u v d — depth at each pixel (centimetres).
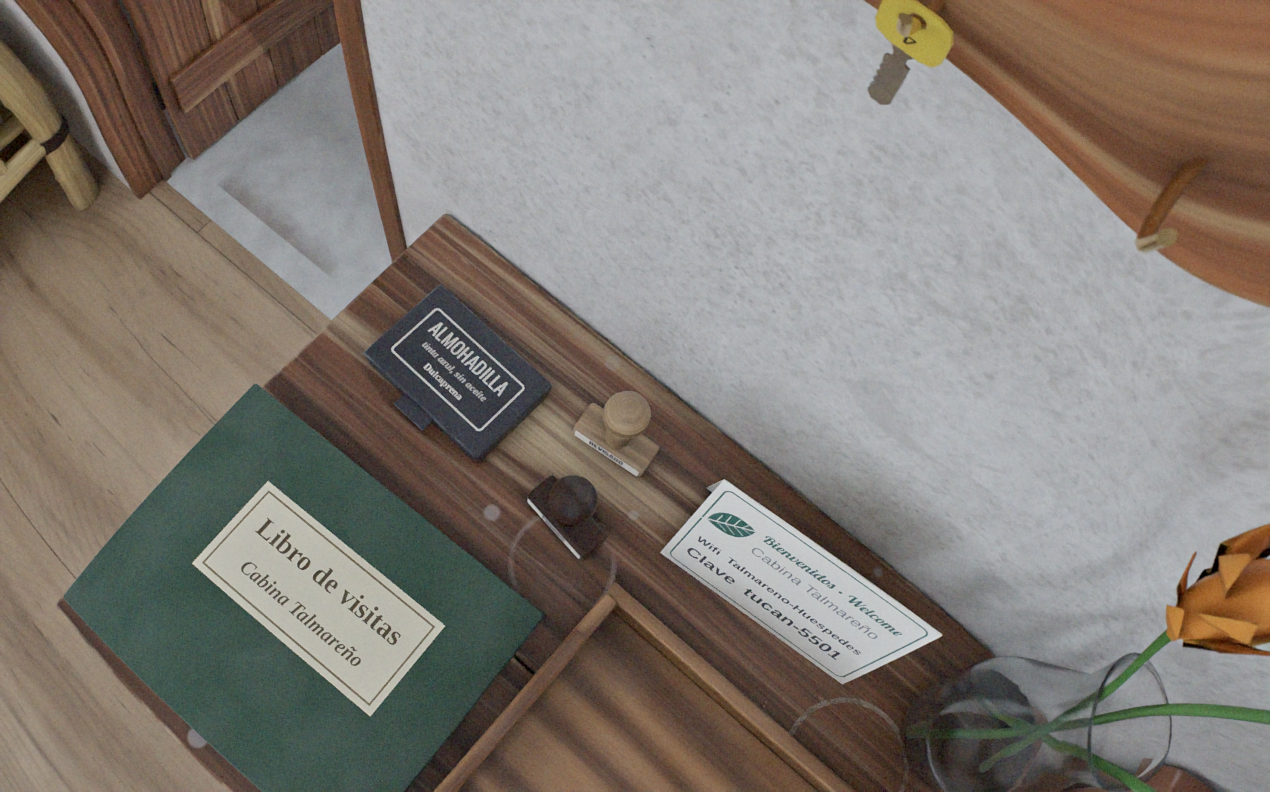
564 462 54.3
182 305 141.7
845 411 43.9
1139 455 28.6
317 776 46.3
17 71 104.1
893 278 33.5
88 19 97.3
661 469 54.5
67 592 48.1
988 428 36.4
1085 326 26.8
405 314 56.4
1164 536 30.0
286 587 48.9
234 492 50.3
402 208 64.5
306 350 55.3
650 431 55.2
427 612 49.0
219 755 48.3
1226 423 23.5
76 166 132.9
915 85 24.4
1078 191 21.7
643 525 53.5
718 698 48.9
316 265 145.0
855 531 54.0
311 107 154.0
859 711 51.1
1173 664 35.4
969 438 38.0
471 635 48.8
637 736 49.2
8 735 120.3
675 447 55.0
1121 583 35.8
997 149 23.8
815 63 27.1
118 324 140.2
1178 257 18.9
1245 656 31.5
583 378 55.9
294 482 50.6
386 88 50.4
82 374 137.5
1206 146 17.1
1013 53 18.0
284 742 46.7
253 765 46.3
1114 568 35.6
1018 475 37.2
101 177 148.4
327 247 146.0
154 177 145.8
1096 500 33.6
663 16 30.2
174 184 148.2
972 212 27.4
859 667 49.1
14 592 127.0
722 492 44.8
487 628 49.0
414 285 57.0
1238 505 25.6
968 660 52.3
